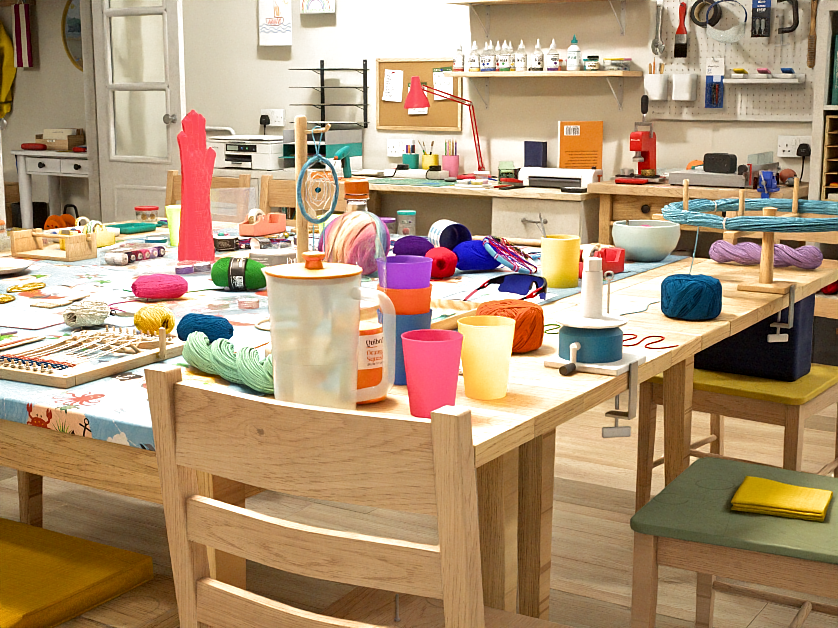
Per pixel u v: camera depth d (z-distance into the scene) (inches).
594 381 67.71
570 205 192.42
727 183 182.60
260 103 251.51
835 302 125.08
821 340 182.23
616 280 102.66
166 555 121.60
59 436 64.90
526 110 219.68
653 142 194.00
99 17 244.42
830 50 176.95
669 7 201.82
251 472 49.31
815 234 126.77
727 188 181.95
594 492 140.52
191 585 53.92
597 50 210.74
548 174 201.28
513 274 94.91
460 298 93.81
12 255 116.85
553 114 216.99
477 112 225.03
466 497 45.30
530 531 91.87
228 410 49.62
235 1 250.87
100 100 247.82
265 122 249.11
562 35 213.76
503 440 57.88
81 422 60.91
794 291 97.58
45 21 280.99
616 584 114.53
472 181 202.91
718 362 121.74
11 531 74.52
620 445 158.95
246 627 52.35
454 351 59.46
